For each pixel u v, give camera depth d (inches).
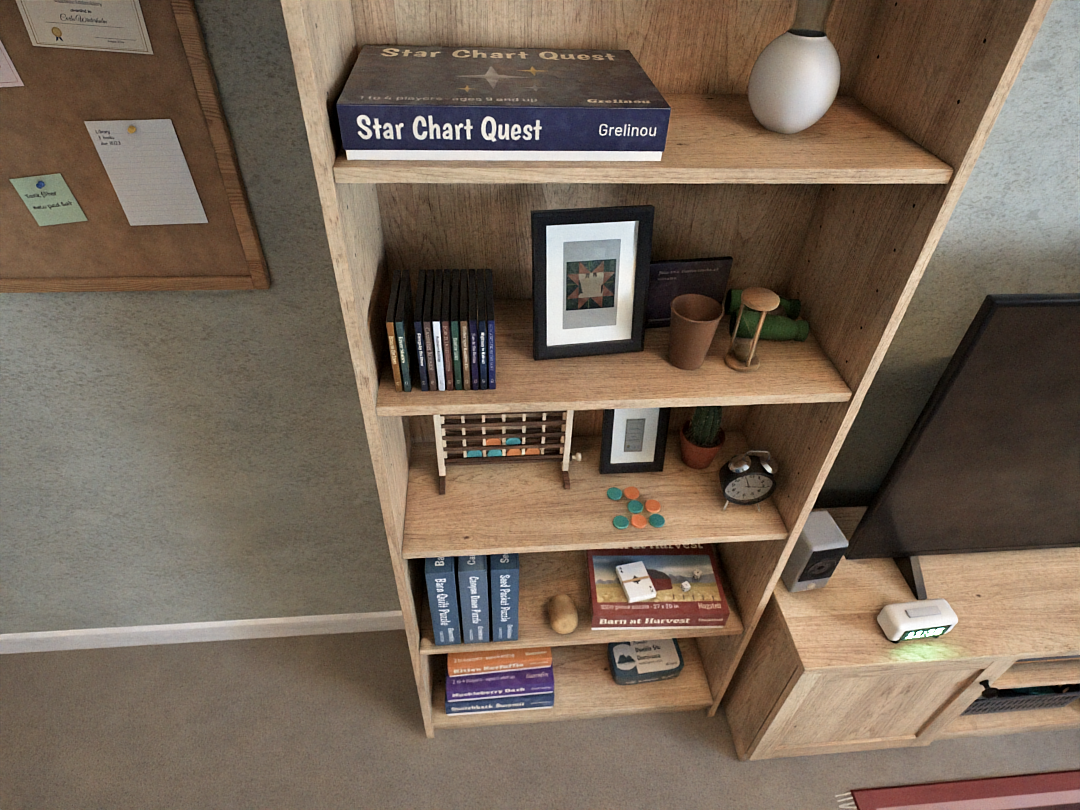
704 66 37.20
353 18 34.10
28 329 45.88
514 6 34.40
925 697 58.18
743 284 47.20
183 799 61.48
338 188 29.22
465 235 42.73
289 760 64.37
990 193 45.64
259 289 44.59
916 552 55.94
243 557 64.73
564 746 66.35
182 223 41.22
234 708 67.91
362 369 34.94
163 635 71.73
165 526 60.70
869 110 36.95
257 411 52.63
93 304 45.06
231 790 62.20
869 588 56.36
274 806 61.33
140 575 65.14
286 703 68.50
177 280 43.55
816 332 43.88
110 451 54.02
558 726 67.81
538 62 33.00
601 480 52.09
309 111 26.23
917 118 33.17
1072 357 42.37
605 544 47.67
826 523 53.46
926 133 32.54
